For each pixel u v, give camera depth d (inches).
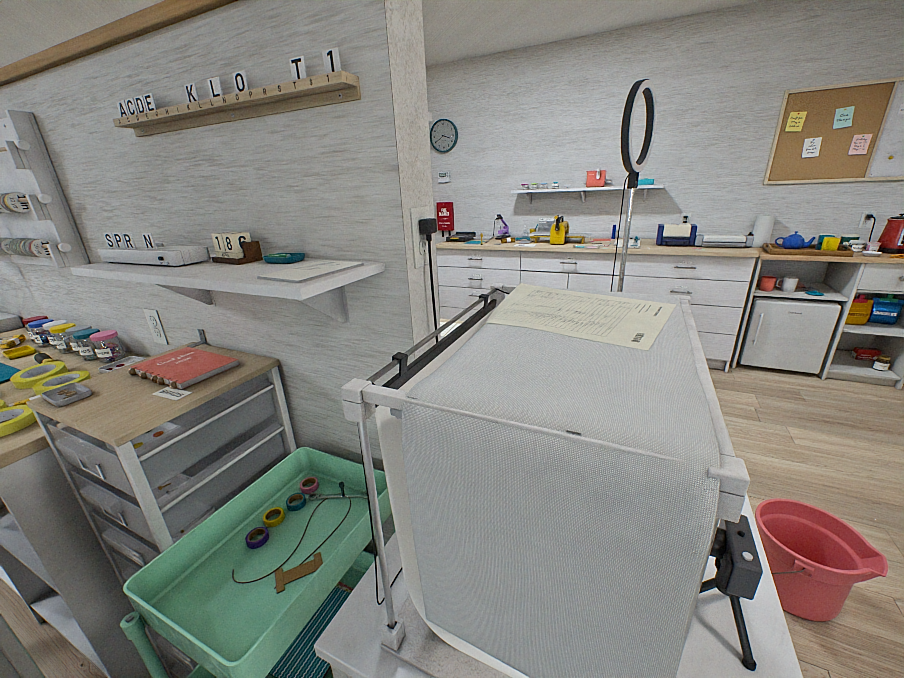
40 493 35.04
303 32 26.03
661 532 11.71
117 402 31.88
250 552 31.81
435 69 140.44
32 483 34.48
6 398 41.83
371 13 23.68
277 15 26.41
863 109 98.66
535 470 13.28
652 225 128.06
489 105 136.82
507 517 14.53
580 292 28.09
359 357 34.48
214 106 29.32
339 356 35.56
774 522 56.84
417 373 21.61
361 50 24.75
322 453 38.76
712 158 115.34
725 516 11.13
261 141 30.79
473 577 16.45
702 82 110.41
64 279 54.36
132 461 28.09
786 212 112.36
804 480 72.90
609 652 14.38
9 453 32.85
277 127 29.65
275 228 33.43
